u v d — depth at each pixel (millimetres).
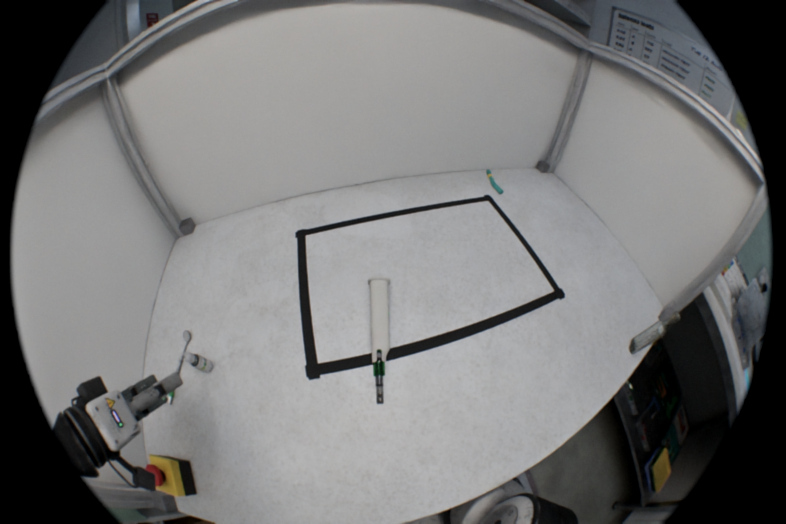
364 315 401
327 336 373
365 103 476
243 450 231
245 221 554
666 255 356
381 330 362
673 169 276
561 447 663
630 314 375
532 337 368
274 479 210
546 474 588
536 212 598
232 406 276
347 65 392
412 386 324
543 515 107
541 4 623
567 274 458
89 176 164
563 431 248
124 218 294
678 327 583
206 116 357
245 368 323
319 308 406
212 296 407
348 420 287
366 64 401
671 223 325
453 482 222
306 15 276
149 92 233
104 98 139
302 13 269
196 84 291
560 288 434
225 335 356
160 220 443
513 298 422
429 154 637
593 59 379
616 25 406
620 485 367
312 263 470
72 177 113
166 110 291
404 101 495
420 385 325
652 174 357
